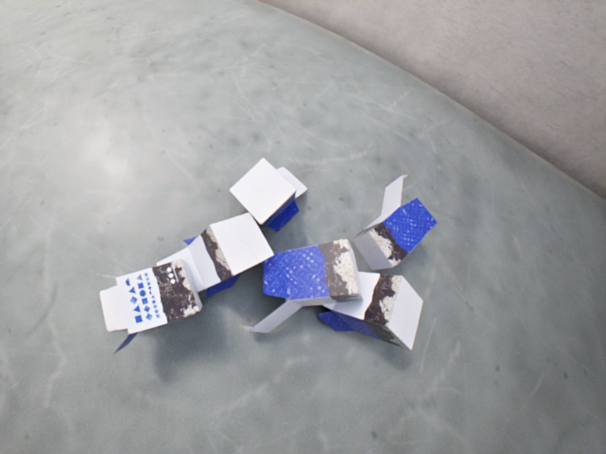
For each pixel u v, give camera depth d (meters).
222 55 0.661
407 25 0.578
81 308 0.252
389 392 0.169
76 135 0.463
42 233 0.321
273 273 0.237
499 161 0.398
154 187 0.392
